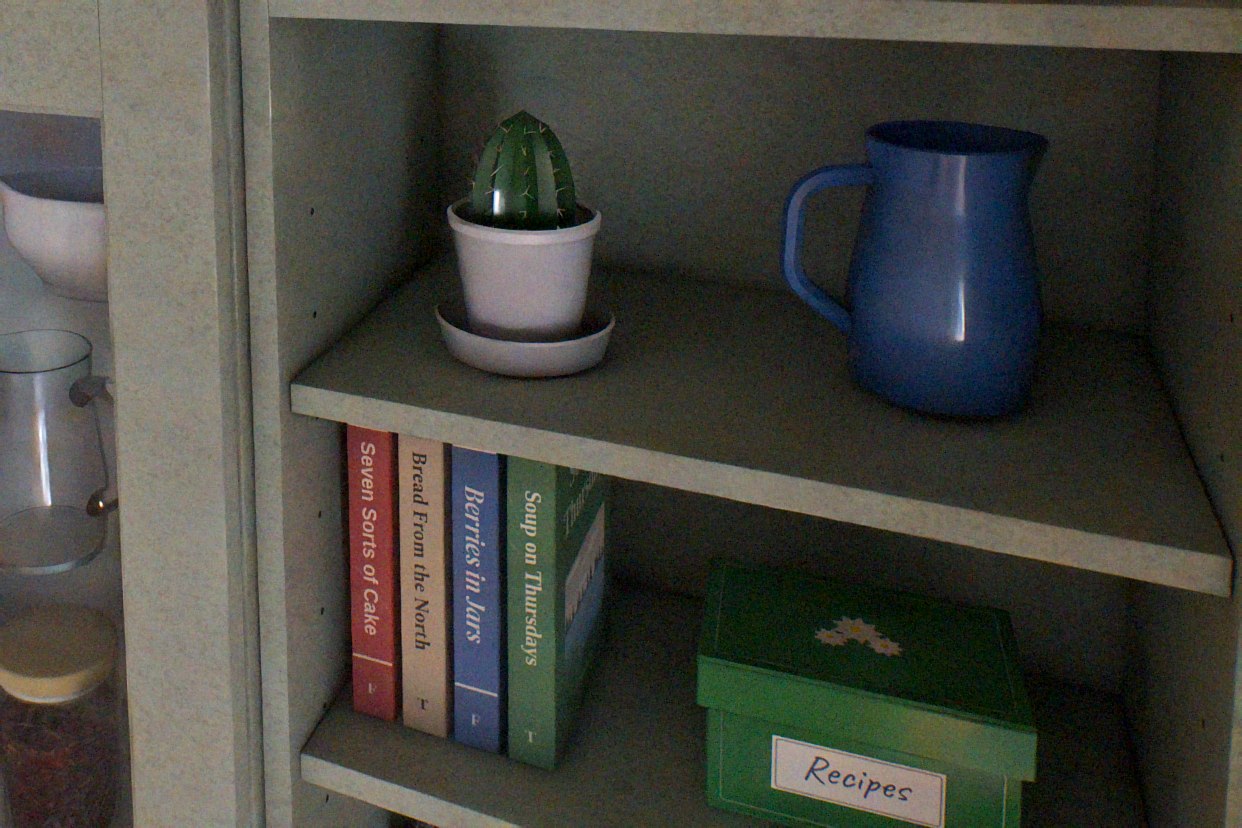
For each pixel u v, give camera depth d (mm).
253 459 758
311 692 794
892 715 673
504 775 755
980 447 644
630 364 759
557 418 692
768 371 742
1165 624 680
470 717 776
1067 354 751
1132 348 757
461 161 967
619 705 812
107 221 749
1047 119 784
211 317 719
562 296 748
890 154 679
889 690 678
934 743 666
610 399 713
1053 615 818
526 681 756
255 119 723
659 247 906
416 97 925
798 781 702
